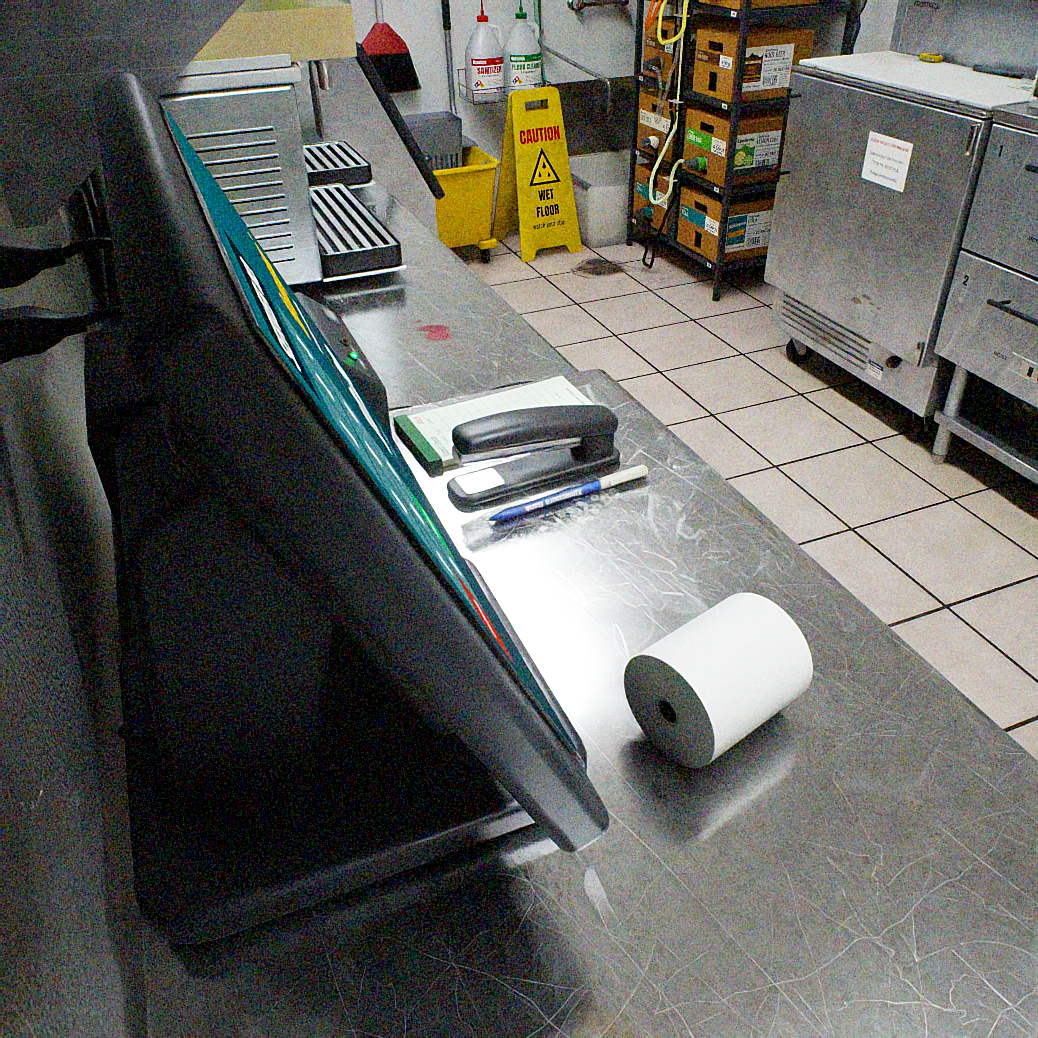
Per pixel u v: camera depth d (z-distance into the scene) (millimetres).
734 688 470
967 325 2125
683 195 3403
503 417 706
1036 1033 383
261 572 391
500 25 3723
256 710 431
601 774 498
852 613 600
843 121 2317
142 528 362
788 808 477
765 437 2548
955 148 2021
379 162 2226
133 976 486
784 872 447
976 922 424
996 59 2232
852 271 2416
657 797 485
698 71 3130
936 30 2373
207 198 339
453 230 3574
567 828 361
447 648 283
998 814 471
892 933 420
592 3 3754
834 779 492
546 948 418
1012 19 2168
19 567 466
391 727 494
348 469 245
